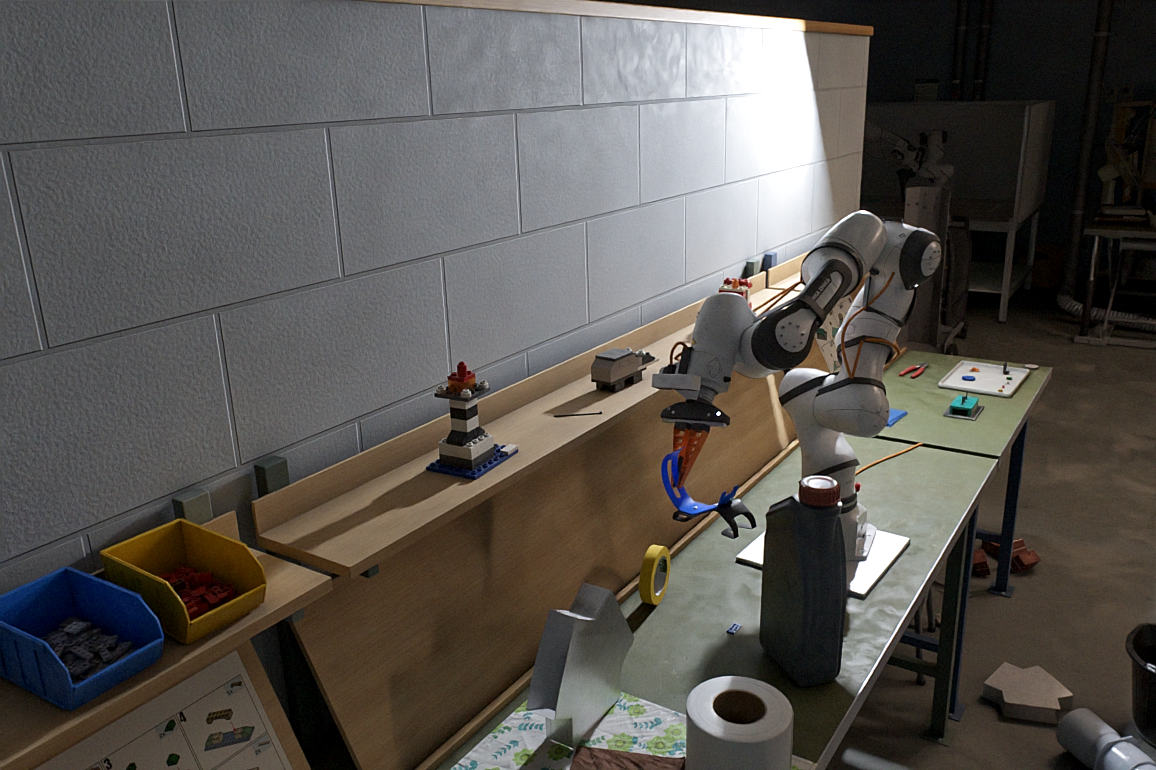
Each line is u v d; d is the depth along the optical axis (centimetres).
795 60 277.7
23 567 108.3
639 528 202.4
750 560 200.6
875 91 939.7
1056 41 843.6
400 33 145.2
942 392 304.3
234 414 129.6
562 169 186.5
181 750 119.4
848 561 198.9
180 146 117.2
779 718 136.1
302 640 136.5
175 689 121.3
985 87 884.8
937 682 270.1
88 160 107.8
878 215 746.6
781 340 161.4
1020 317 733.9
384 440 155.2
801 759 143.2
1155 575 358.3
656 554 183.1
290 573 121.1
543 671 146.2
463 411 149.2
